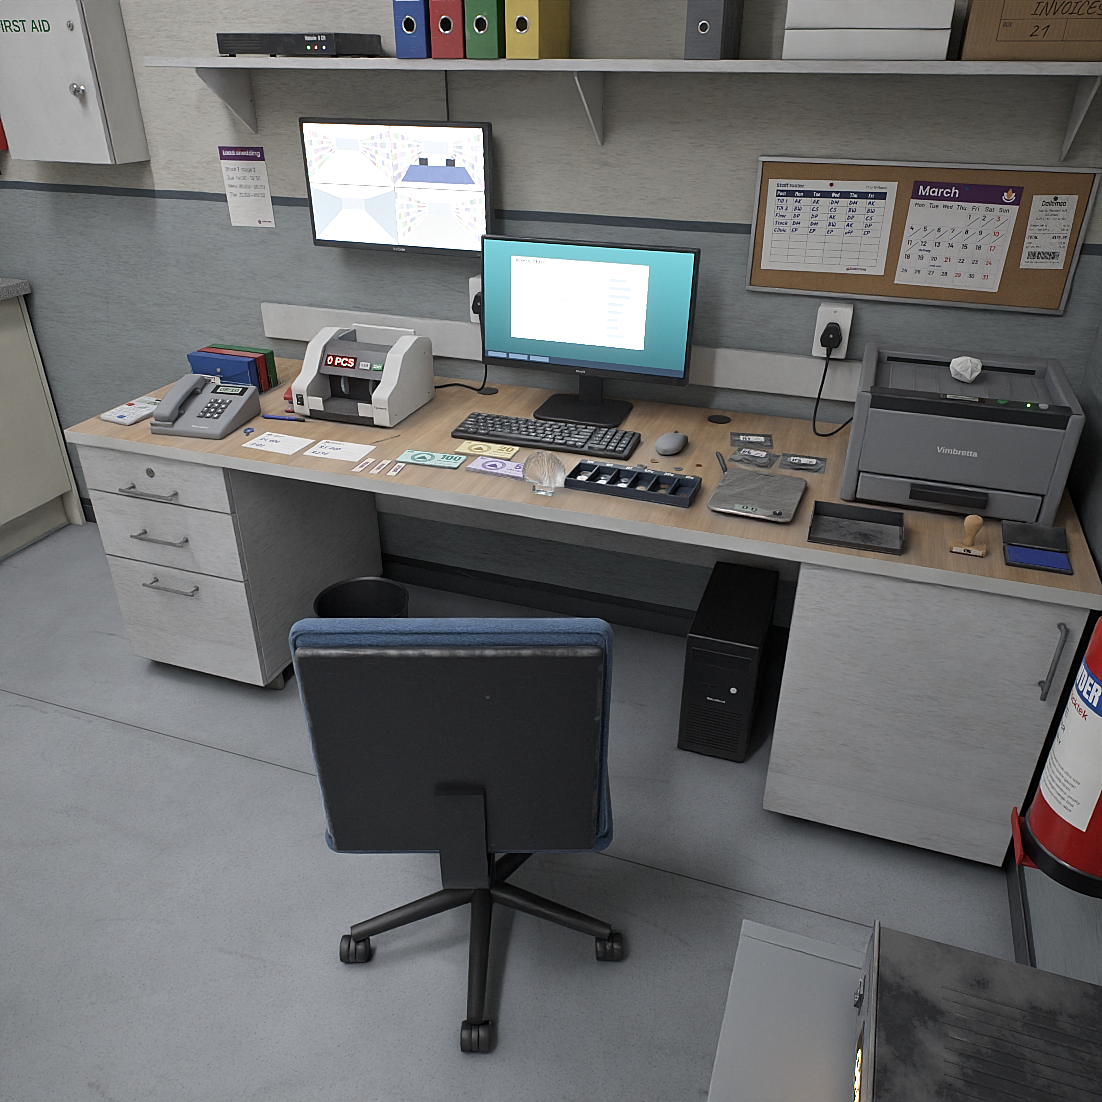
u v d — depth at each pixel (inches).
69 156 98.46
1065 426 64.71
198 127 98.26
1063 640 61.87
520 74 84.64
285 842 79.09
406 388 88.17
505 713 47.57
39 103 96.66
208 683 99.09
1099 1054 29.80
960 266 79.08
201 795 84.07
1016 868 73.47
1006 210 76.00
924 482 69.85
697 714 86.70
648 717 94.31
